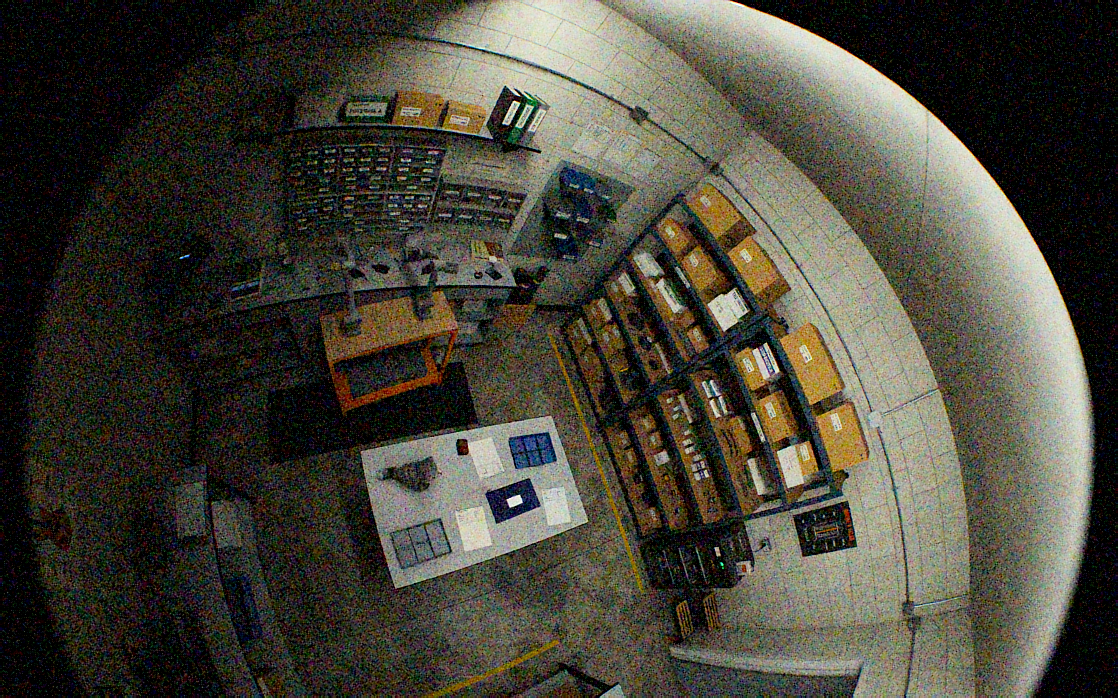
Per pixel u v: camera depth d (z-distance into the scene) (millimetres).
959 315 373
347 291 1321
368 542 1973
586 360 3262
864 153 351
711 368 2500
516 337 3182
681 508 2816
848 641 1438
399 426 2347
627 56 849
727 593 2682
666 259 2570
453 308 2437
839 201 990
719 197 1612
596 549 2835
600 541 2882
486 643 2118
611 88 1088
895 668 881
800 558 2014
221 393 1606
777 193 1506
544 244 2453
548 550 2619
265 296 1269
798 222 1478
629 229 2520
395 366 2221
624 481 3082
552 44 746
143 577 536
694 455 2546
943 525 975
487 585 2288
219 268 1092
